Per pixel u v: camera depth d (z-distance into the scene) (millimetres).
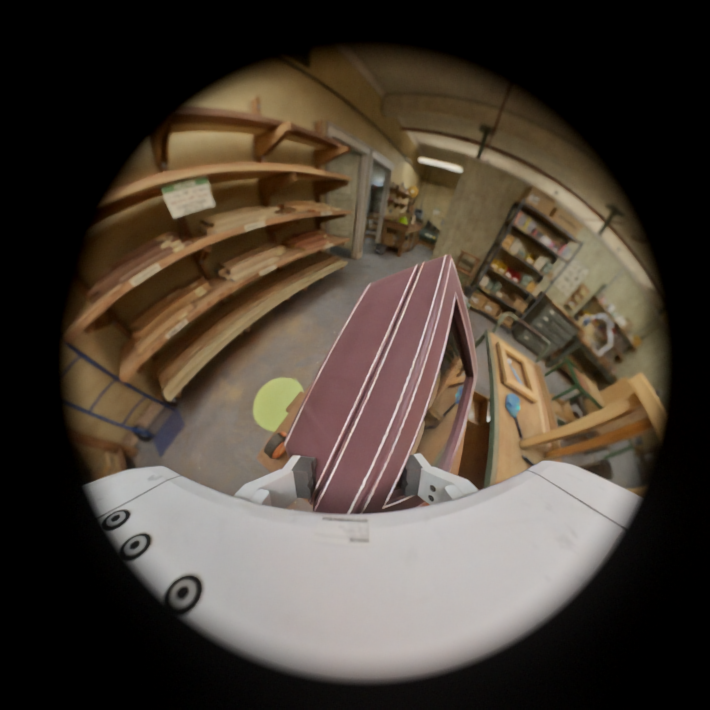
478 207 1616
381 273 2837
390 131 1409
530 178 1388
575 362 1700
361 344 112
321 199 1515
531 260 1446
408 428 67
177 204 293
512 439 419
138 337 442
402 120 1313
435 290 86
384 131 1338
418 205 4574
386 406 70
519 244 1420
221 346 938
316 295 2088
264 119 325
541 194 807
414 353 74
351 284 2393
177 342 789
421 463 71
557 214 825
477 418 1050
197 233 661
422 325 80
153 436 660
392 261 3420
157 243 375
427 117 921
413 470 67
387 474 61
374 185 4315
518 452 389
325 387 117
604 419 143
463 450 753
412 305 94
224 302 1119
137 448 543
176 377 682
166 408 849
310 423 106
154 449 624
